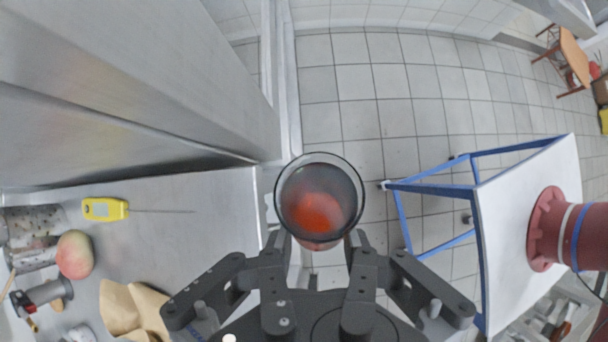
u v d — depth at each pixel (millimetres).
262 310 74
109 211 270
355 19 1096
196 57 112
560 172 346
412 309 97
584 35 305
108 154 166
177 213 279
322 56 1173
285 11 926
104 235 288
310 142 1170
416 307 94
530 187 355
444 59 1129
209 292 93
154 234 281
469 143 1116
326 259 1158
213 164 365
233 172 275
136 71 65
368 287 88
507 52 1094
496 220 361
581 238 204
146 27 67
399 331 69
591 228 181
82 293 294
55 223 260
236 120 180
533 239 342
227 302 111
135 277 283
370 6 977
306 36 1180
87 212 271
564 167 345
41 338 225
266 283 93
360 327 65
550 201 334
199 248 276
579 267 207
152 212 282
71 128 83
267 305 77
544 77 1064
